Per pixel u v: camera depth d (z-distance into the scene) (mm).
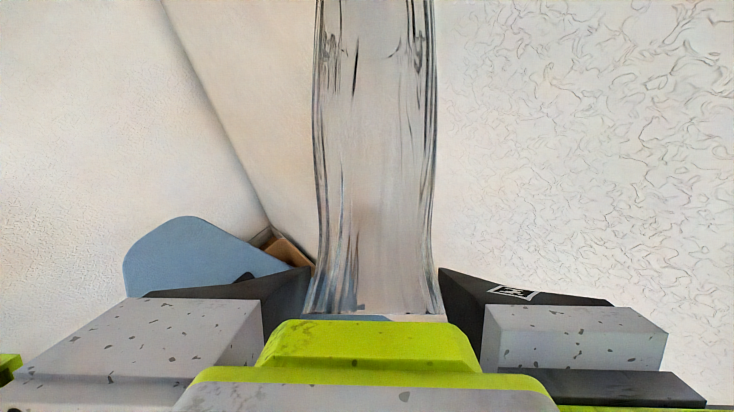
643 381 69
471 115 293
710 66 167
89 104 691
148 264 491
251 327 78
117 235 920
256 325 81
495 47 239
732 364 264
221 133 984
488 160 312
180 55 770
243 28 494
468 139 314
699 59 168
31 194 706
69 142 703
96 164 770
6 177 657
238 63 591
